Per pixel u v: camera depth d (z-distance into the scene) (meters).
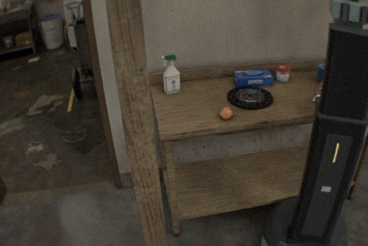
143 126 1.062
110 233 2.455
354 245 2.207
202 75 2.332
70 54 5.390
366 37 1.207
